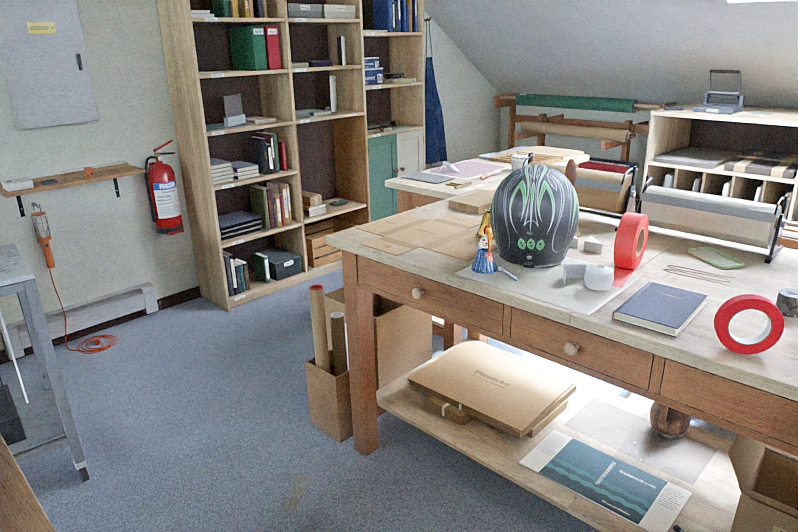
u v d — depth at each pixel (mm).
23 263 1880
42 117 2675
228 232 3356
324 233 4211
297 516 1911
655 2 3340
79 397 2594
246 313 3397
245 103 3543
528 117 5020
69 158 2905
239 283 3472
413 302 1765
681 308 1292
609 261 1639
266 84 3521
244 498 1992
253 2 3164
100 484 2062
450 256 1706
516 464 1813
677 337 1211
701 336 1212
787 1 2912
